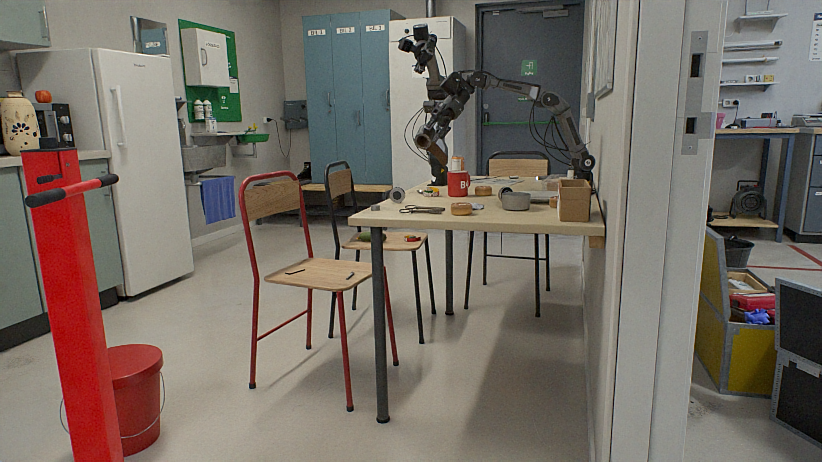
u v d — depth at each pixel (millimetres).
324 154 5332
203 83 4331
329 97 5190
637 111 903
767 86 4487
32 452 1726
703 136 892
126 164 3046
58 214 935
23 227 2507
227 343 2540
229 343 2539
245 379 2182
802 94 4479
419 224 1603
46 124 2794
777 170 4647
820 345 1612
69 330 979
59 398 2063
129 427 1671
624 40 1167
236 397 2042
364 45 4981
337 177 2617
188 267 3579
